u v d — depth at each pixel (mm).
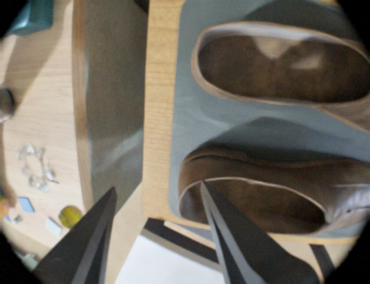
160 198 261
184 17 187
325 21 160
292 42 153
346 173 170
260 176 161
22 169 321
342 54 154
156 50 206
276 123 199
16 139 303
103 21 313
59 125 273
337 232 219
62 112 265
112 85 383
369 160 186
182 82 206
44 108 270
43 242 378
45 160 299
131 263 272
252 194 202
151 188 259
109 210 96
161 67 211
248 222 81
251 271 60
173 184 244
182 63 200
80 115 278
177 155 232
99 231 81
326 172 177
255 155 213
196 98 208
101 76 340
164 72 212
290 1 162
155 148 240
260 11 171
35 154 297
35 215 353
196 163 182
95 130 347
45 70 252
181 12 186
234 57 166
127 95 458
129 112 483
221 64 170
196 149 218
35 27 216
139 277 279
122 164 483
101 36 317
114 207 104
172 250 249
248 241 72
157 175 251
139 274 276
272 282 50
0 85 279
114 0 331
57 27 230
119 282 295
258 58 162
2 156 326
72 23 226
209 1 178
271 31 136
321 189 158
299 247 1089
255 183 198
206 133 217
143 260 264
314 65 160
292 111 192
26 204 341
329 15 157
